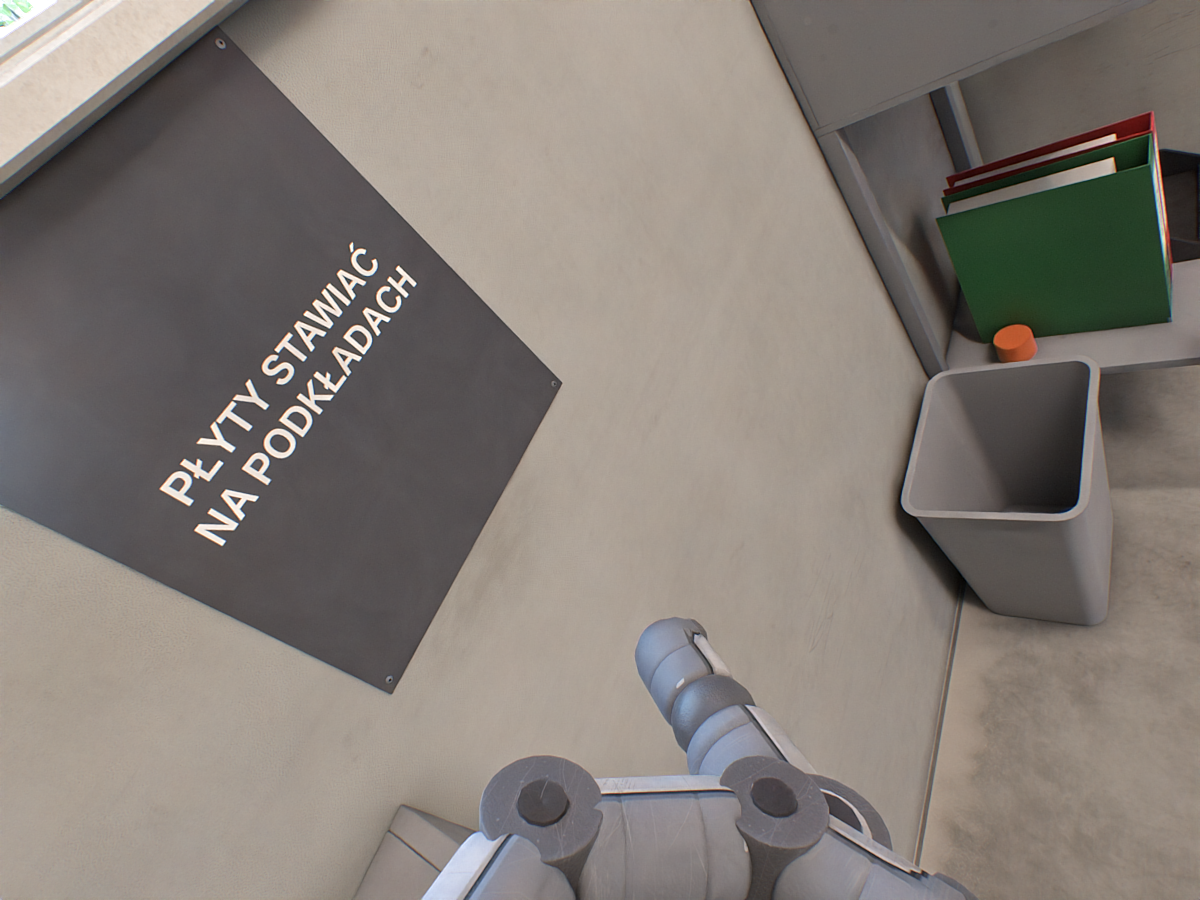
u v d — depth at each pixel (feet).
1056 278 3.661
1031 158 3.568
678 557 2.290
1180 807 3.196
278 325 1.360
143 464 1.185
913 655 3.818
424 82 1.635
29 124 1.015
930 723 3.976
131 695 1.167
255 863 1.300
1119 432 4.440
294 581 1.365
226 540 1.277
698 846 0.292
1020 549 3.399
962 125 4.878
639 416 2.169
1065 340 3.914
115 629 1.154
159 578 1.197
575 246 1.987
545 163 1.912
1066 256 3.531
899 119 3.959
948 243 3.765
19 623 1.065
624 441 2.113
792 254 2.951
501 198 1.793
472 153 1.730
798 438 2.932
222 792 1.264
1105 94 4.530
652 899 0.287
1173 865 3.095
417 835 1.424
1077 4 2.339
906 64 2.719
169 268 1.225
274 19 1.383
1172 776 3.278
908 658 3.762
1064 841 3.376
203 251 1.266
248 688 1.302
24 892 1.058
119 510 1.158
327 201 1.442
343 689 1.437
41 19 1.607
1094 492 3.364
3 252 1.061
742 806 0.308
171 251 1.228
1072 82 4.549
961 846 3.618
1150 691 3.527
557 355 1.920
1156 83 4.365
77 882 1.105
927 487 3.736
